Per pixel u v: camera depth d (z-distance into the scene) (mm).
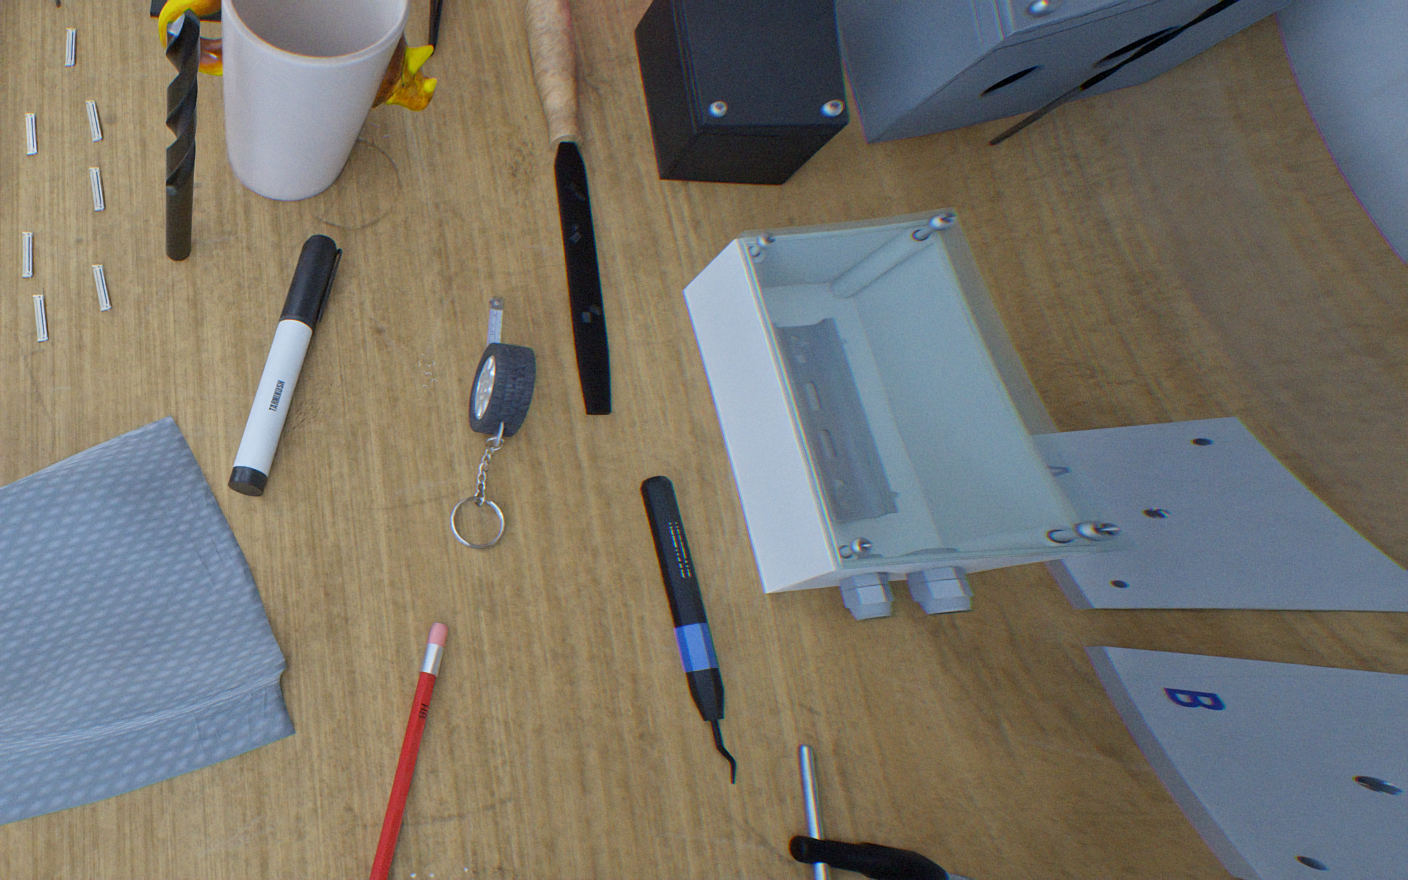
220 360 453
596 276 455
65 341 457
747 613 414
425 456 437
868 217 470
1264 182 465
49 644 413
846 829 387
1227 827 386
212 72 466
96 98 497
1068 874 384
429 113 491
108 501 416
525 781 395
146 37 508
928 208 470
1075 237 463
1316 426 434
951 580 383
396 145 486
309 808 394
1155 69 475
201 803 395
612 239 468
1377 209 472
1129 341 447
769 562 411
